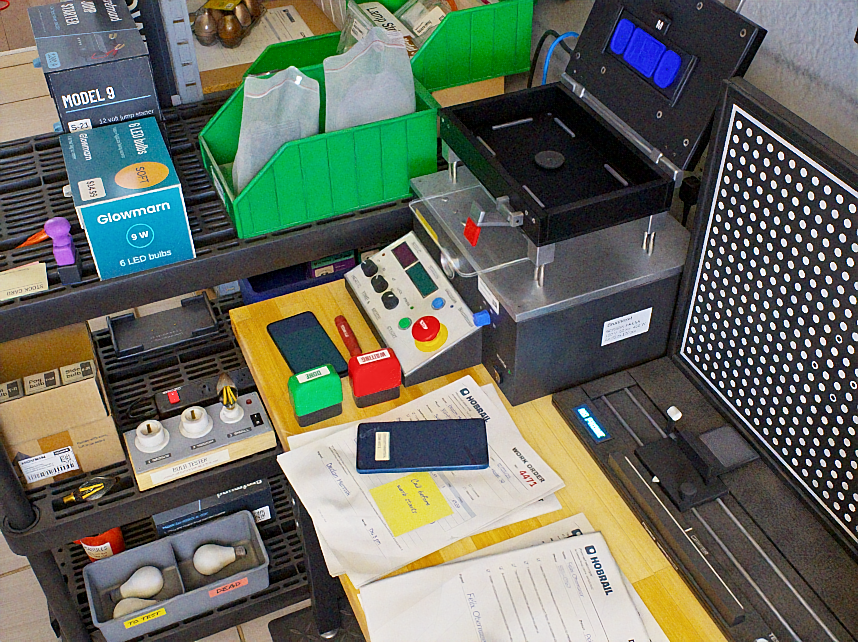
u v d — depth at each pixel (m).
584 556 1.070
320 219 1.419
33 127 3.402
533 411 1.253
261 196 1.355
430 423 1.217
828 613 1.008
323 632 1.855
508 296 1.167
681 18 1.154
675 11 1.163
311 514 1.129
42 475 1.592
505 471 1.173
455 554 1.089
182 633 1.855
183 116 1.670
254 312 1.410
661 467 1.145
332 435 1.220
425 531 1.108
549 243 1.133
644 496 1.095
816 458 1.066
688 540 1.052
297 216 1.401
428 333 1.256
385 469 1.168
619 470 1.129
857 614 0.999
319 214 1.414
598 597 1.031
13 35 3.970
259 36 1.843
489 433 1.220
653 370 1.274
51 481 1.609
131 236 1.293
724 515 1.104
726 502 1.118
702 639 1.005
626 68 1.227
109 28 1.423
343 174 1.388
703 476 1.124
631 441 1.190
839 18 1.059
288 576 1.974
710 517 1.102
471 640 0.996
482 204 1.314
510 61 1.553
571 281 1.187
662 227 1.199
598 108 1.277
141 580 1.864
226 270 1.378
